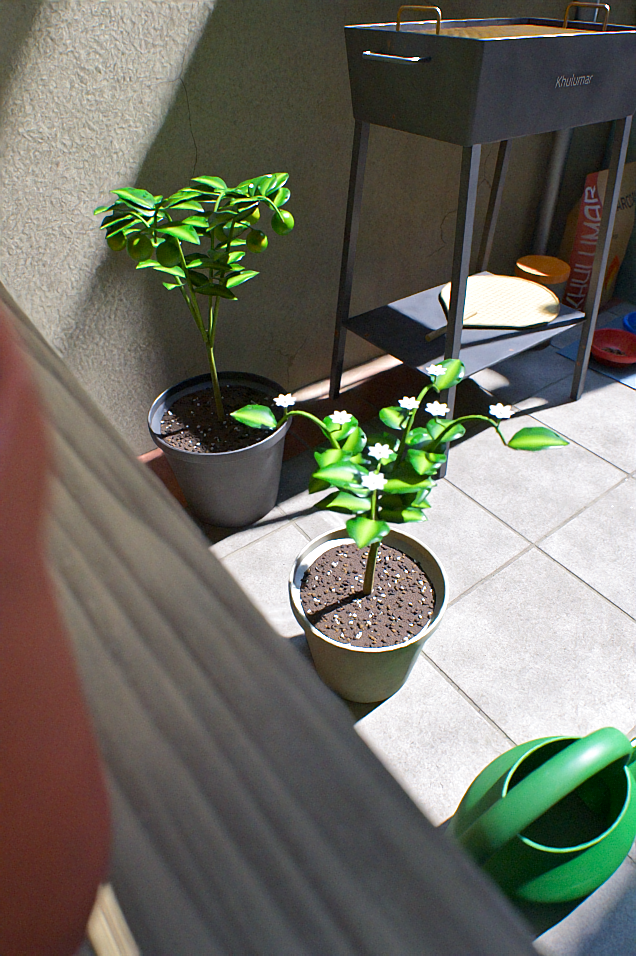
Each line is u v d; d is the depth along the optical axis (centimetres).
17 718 9.6
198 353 116.9
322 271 124.4
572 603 92.6
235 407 102.5
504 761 58.0
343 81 103.5
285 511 108.9
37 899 11.8
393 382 140.4
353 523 49.3
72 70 78.6
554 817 65.5
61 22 74.8
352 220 106.4
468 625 90.0
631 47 87.0
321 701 22.0
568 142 138.4
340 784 19.7
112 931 45.6
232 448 93.7
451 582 96.2
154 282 103.3
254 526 106.2
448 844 18.3
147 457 121.0
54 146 82.5
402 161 121.1
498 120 80.2
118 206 67.4
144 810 19.1
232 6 86.0
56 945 13.8
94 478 31.5
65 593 25.8
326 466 55.3
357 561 79.1
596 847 50.2
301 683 22.5
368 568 71.7
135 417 116.1
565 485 113.0
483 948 16.2
